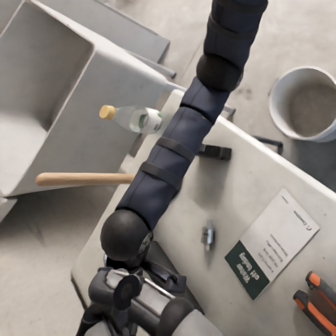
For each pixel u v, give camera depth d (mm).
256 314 621
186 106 539
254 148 724
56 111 1413
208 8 1941
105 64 928
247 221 683
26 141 1168
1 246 900
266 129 1524
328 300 549
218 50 535
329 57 1478
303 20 1601
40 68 1317
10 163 1013
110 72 954
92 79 914
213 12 489
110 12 1617
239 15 468
